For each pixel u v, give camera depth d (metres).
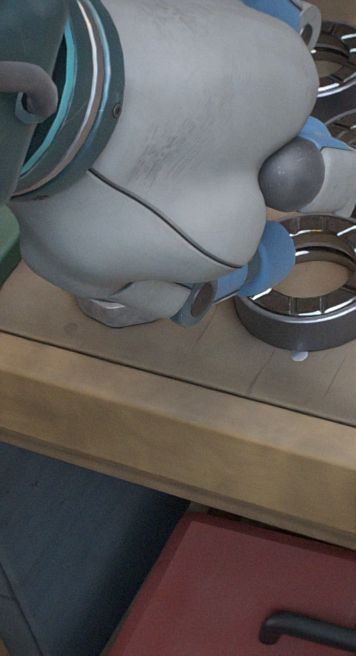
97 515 1.373
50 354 0.631
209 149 0.371
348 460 0.562
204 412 0.593
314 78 0.385
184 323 0.474
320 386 0.591
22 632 1.338
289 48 0.379
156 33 0.360
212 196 0.381
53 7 0.310
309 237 0.632
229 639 1.130
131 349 0.625
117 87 0.346
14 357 0.634
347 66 0.710
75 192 0.366
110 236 0.376
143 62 0.357
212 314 0.631
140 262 0.385
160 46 0.359
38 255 0.401
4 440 0.753
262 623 1.116
